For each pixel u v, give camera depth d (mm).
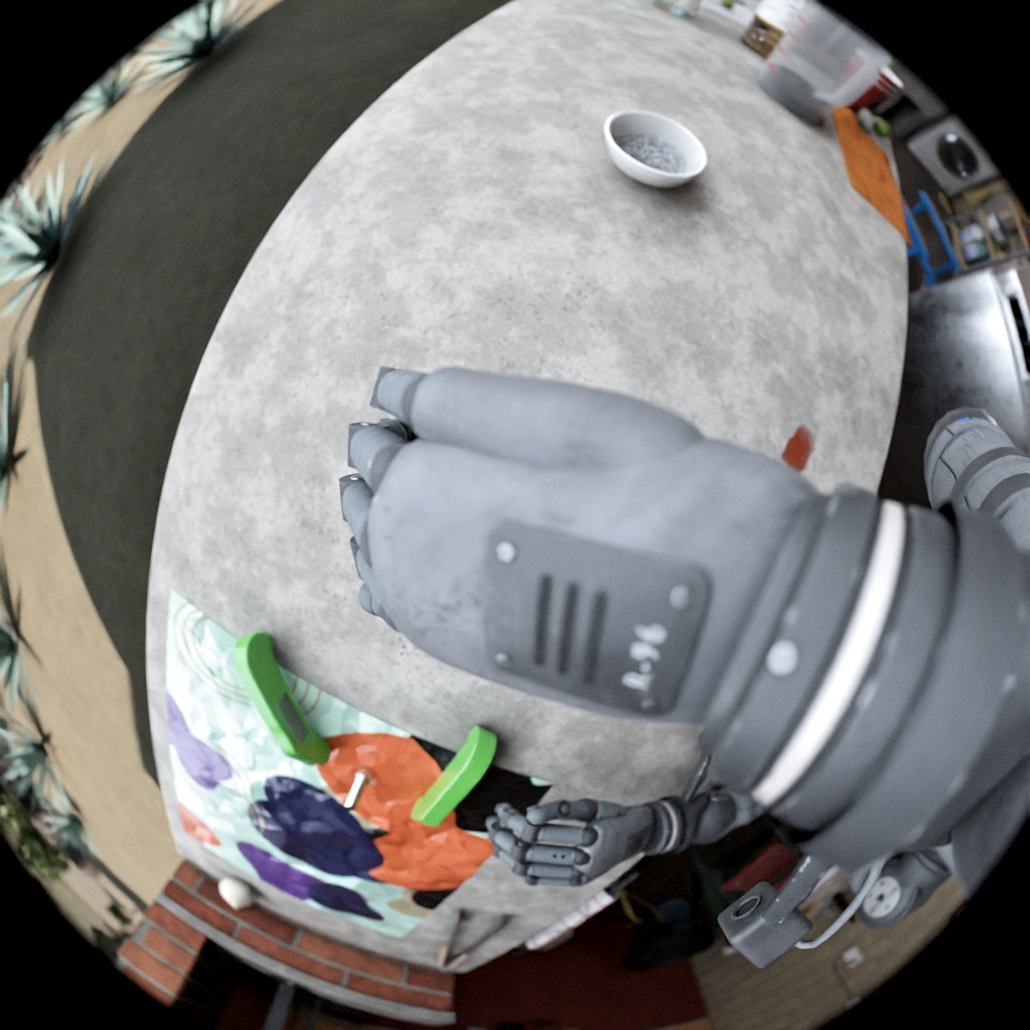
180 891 321
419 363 298
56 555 1240
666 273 288
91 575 1254
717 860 1506
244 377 296
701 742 52
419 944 424
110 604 1274
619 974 1076
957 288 400
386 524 88
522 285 290
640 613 59
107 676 1339
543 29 227
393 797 354
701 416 305
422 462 83
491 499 73
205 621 326
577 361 299
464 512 75
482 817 358
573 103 256
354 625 327
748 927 52
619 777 352
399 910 398
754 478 56
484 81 250
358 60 909
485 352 298
